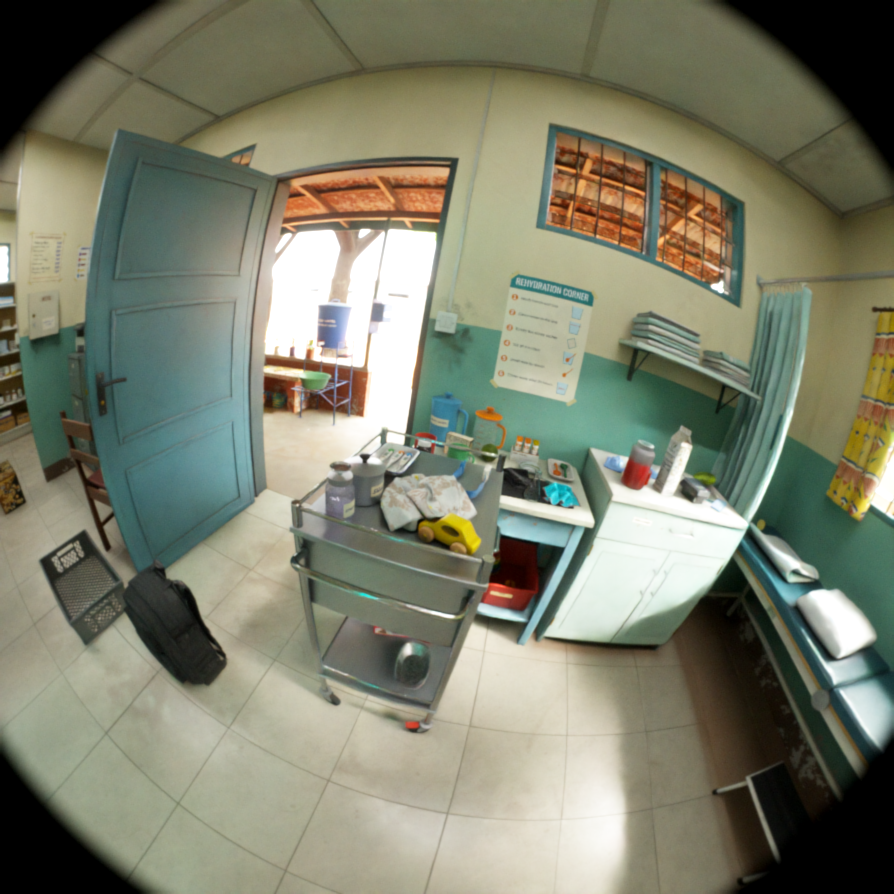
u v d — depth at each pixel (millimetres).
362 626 1088
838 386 801
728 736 663
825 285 720
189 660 711
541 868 354
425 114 997
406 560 605
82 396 1373
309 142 1126
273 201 1332
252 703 834
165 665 651
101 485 1018
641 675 1159
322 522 659
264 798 487
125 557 1177
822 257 663
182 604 745
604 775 687
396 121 1033
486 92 885
